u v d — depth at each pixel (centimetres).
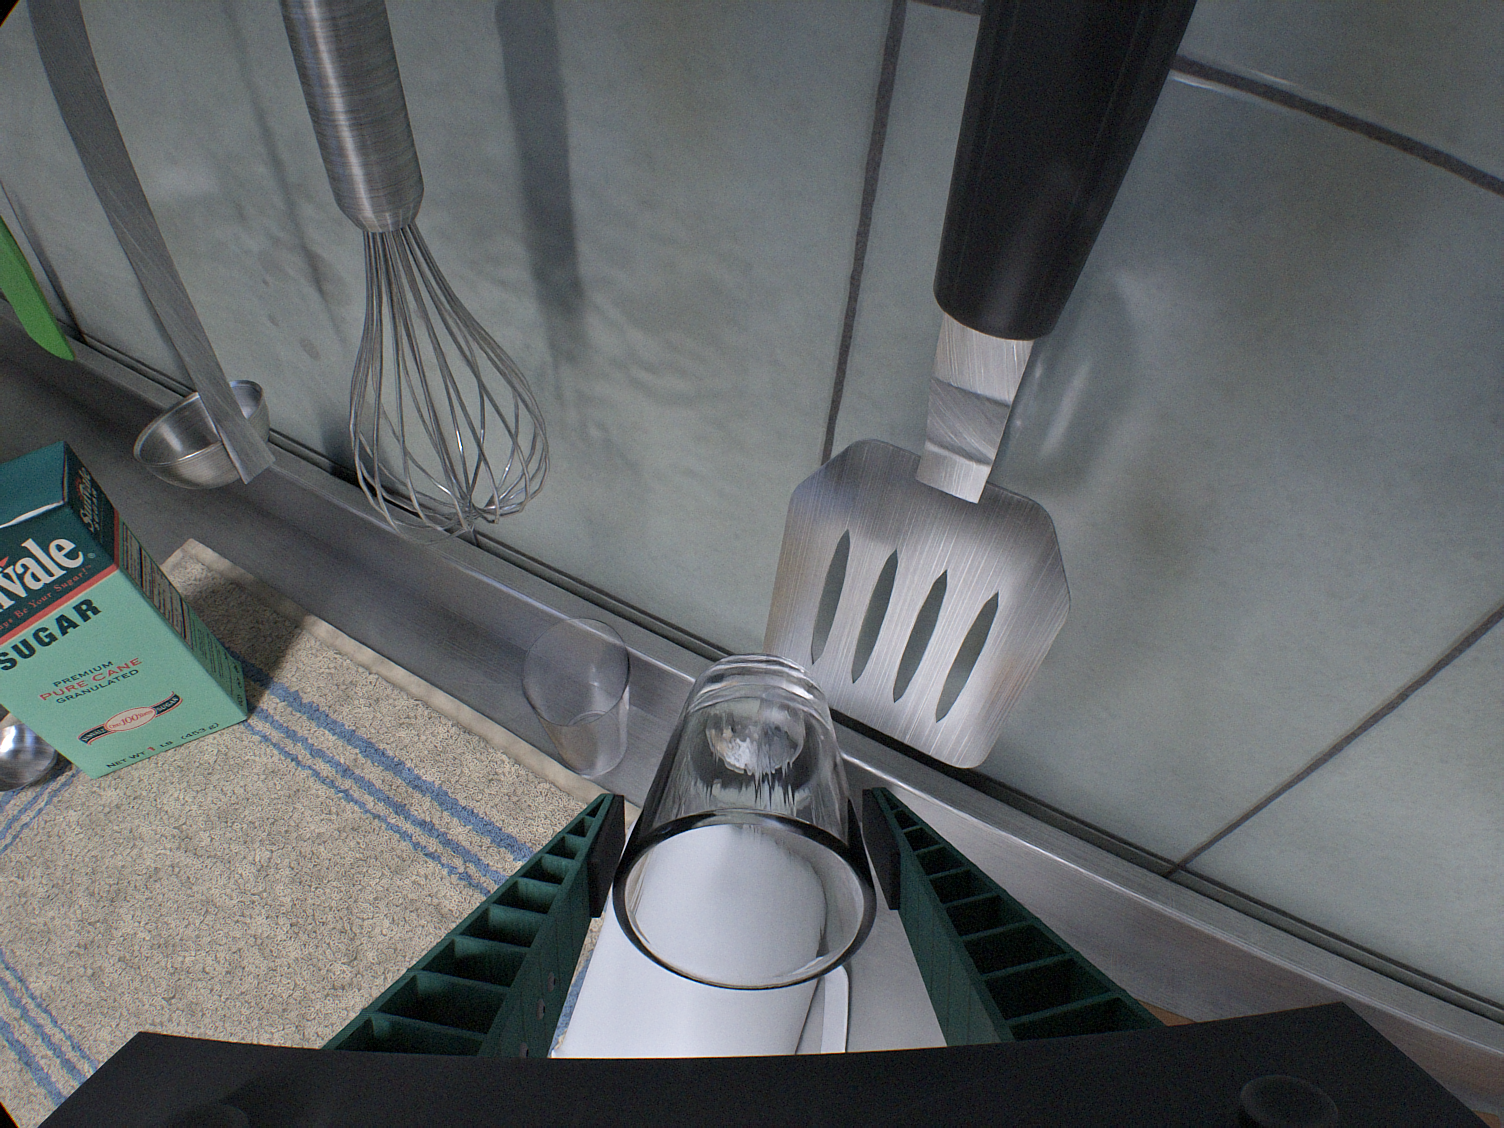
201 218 35.7
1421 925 30.1
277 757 40.5
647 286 26.2
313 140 28.4
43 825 36.9
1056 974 9.9
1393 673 22.7
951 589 21.0
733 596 36.9
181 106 30.5
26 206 44.5
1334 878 30.7
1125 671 28.3
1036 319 12.3
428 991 9.6
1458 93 12.9
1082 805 35.5
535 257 27.6
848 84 18.6
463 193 27.0
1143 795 32.9
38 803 37.5
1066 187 10.7
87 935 33.9
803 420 27.1
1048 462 23.7
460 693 44.1
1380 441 18.4
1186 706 28.0
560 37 21.1
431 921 36.3
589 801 40.4
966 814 35.5
